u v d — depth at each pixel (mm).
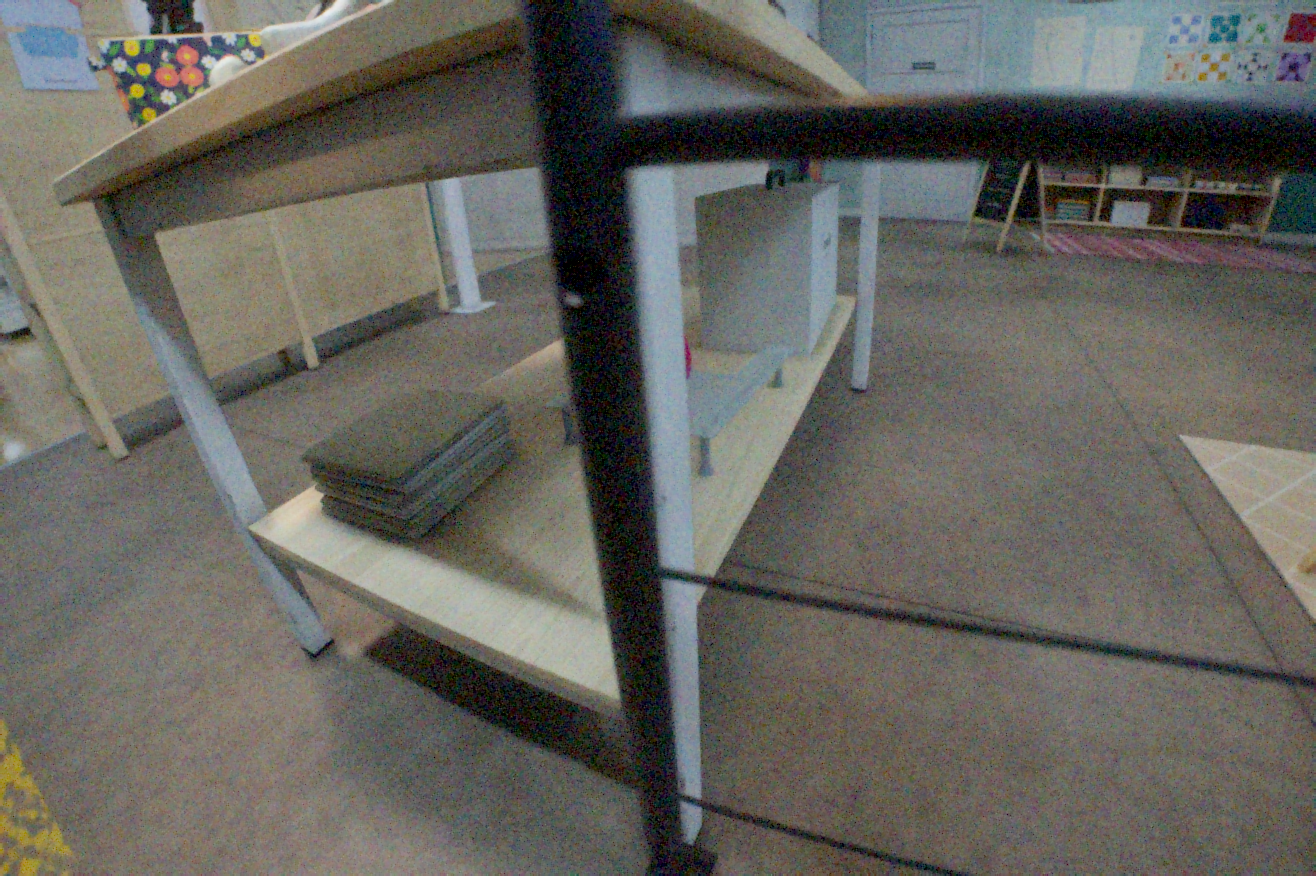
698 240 1135
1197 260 3219
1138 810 528
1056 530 992
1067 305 2357
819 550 1032
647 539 234
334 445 727
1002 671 734
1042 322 2145
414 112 293
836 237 1404
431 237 2854
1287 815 485
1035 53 4156
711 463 801
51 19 1280
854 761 650
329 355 2560
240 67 404
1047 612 817
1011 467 1206
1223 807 509
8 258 1470
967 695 709
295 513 768
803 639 845
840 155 140
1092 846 506
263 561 775
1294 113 92
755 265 1109
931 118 124
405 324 2929
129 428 1977
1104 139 110
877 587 926
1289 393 1396
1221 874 453
